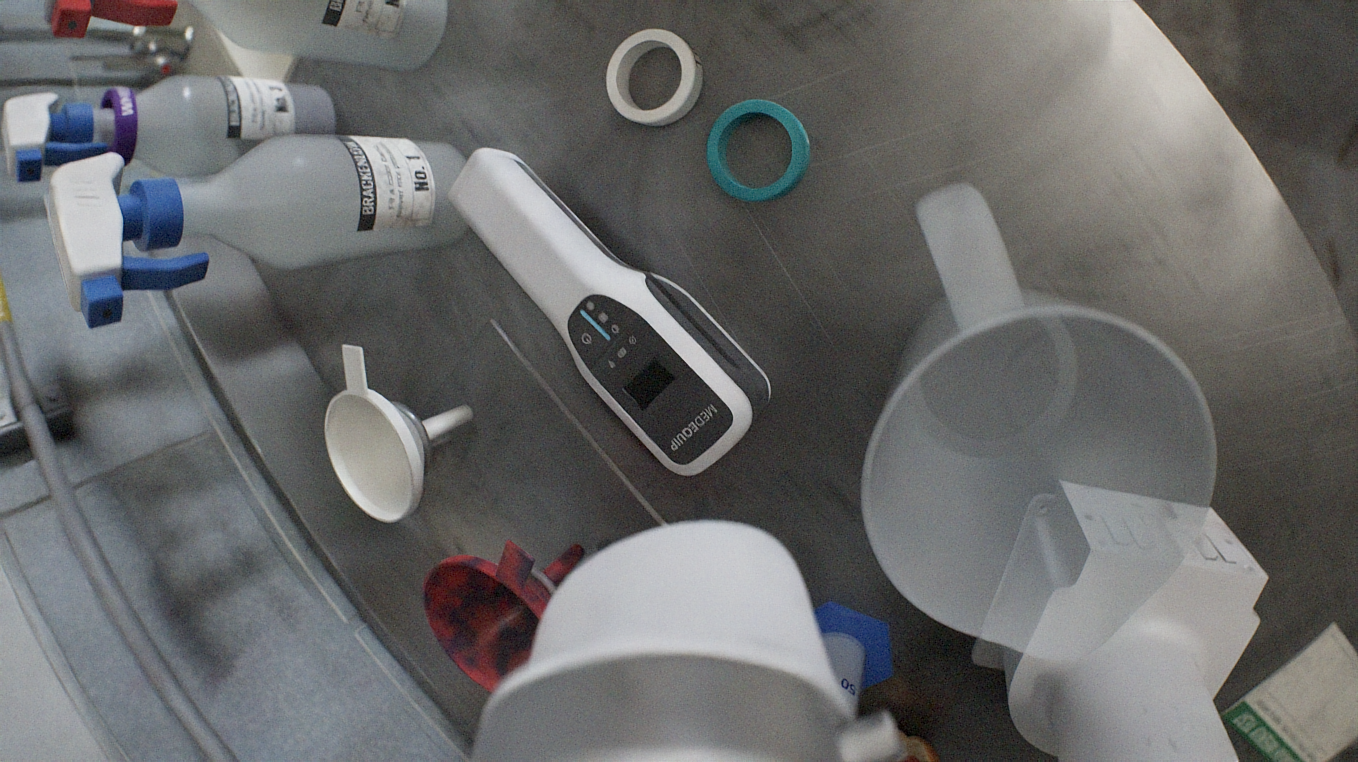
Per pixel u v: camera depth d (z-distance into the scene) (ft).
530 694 0.282
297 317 1.626
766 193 0.974
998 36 0.808
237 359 1.441
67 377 1.048
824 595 1.187
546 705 0.268
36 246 1.106
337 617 1.312
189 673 0.934
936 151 0.900
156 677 0.785
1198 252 0.765
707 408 0.966
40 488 0.867
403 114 1.278
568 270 0.985
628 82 1.062
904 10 0.852
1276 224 0.692
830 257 1.013
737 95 0.996
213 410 1.366
